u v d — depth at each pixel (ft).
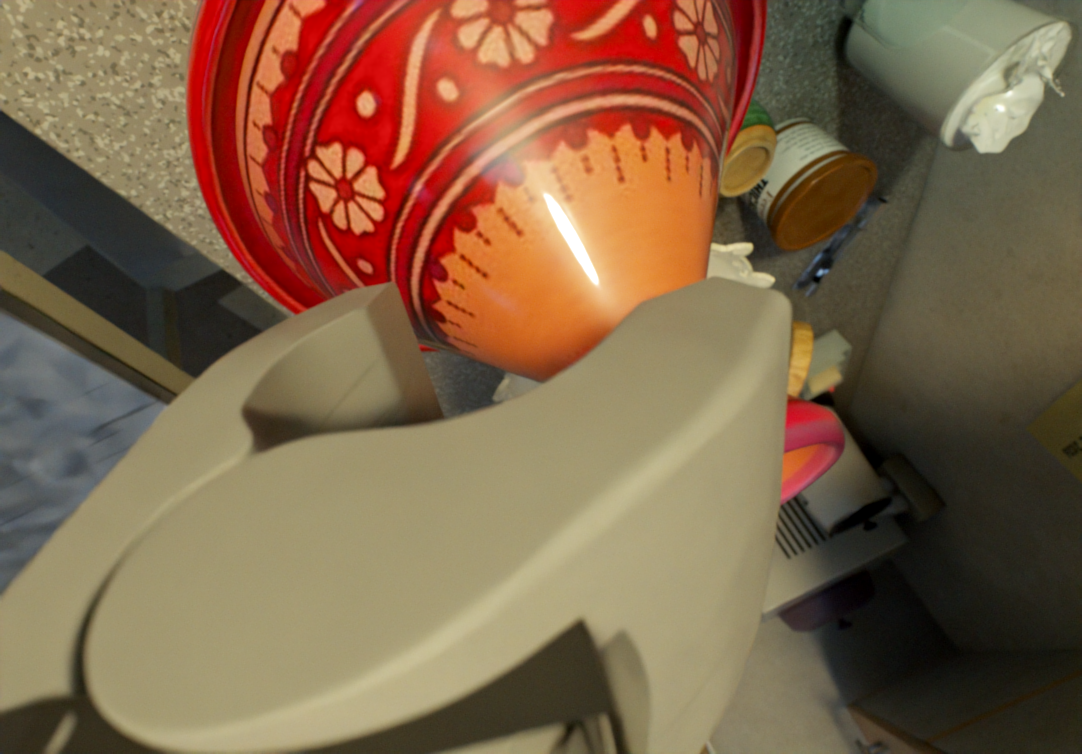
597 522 0.211
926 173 2.106
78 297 4.516
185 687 0.187
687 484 0.241
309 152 0.745
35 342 1.209
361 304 0.450
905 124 1.837
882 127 1.805
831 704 5.086
